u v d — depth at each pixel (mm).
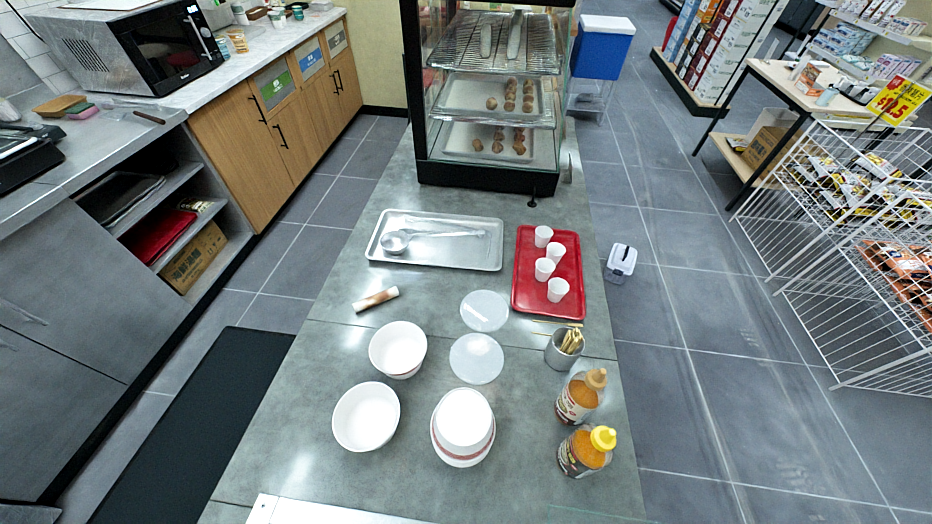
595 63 2981
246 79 1836
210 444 1384
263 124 1998
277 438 589
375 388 608
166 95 1546
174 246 1589
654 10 6980
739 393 1597
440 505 531
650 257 2184
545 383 668
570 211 1033
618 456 585
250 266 2036
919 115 3809
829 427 1504
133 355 1402
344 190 2569
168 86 1533
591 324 763
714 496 1318
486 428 516
